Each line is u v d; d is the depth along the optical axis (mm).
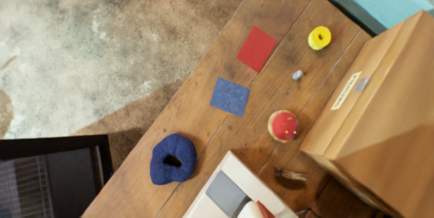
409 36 314
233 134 430
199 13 1239
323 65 443
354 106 332
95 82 1201
